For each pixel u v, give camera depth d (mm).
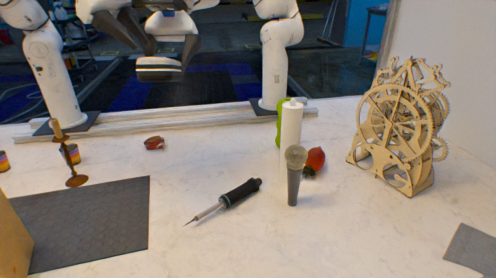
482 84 809
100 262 560
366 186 744
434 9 945
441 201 688
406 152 686
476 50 817
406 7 1067
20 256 522
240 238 604
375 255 559
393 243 583
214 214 668
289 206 686
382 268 533
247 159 871
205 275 530
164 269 543
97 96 3833
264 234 612
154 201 713
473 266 530
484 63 798
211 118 1065
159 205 700
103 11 521
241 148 929
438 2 927
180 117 1154
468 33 836
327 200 701
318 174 795
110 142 985
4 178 815
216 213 671
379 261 547
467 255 551
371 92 714
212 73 4665
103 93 3933
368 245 580
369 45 6385
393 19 1127
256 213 668
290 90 3862
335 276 521
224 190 744
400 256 555
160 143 971
